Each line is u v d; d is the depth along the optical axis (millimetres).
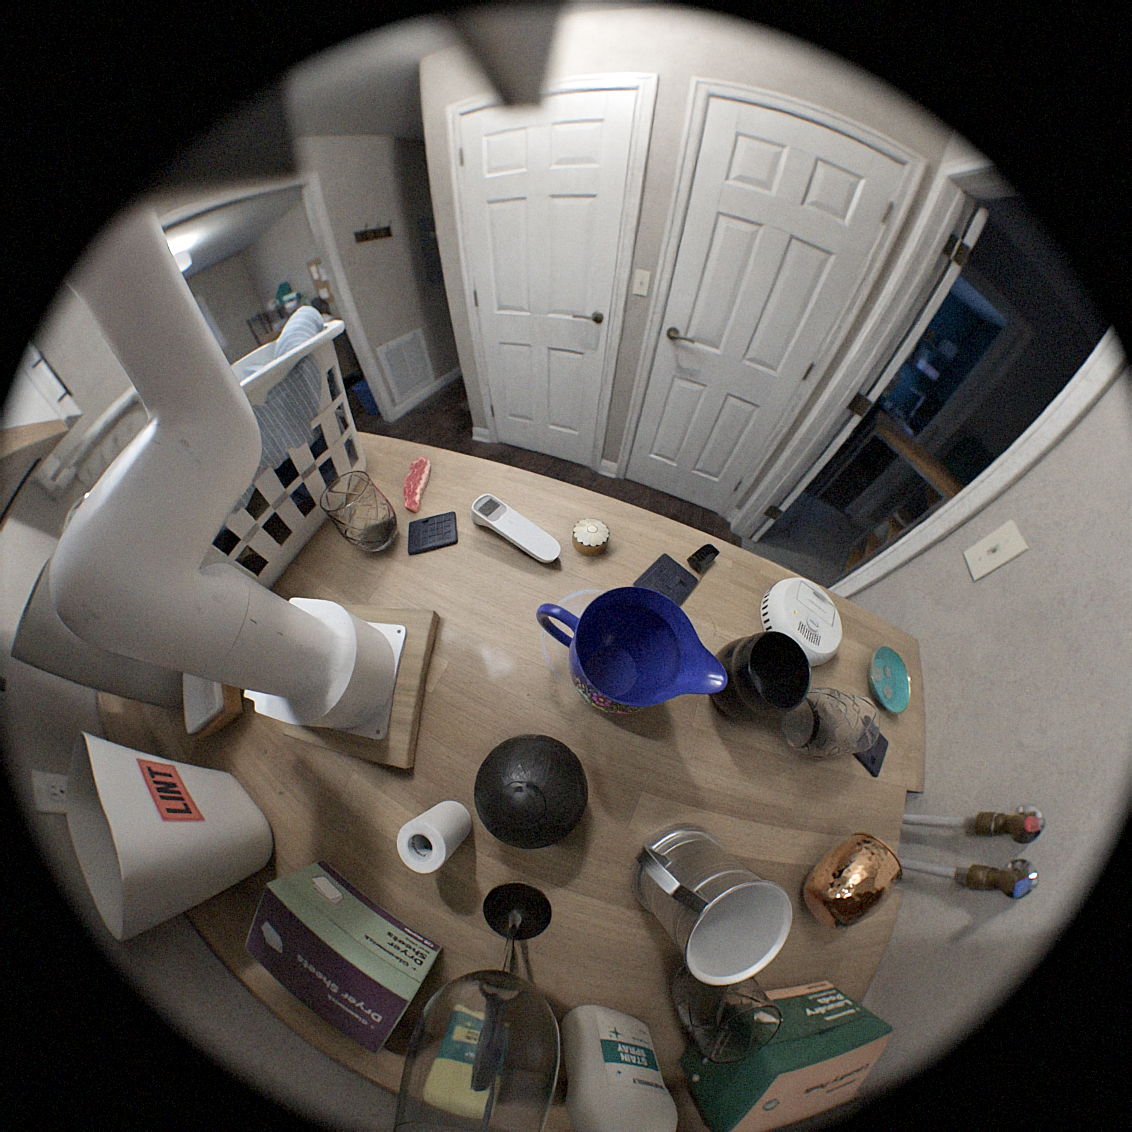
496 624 326
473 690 288
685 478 1692
